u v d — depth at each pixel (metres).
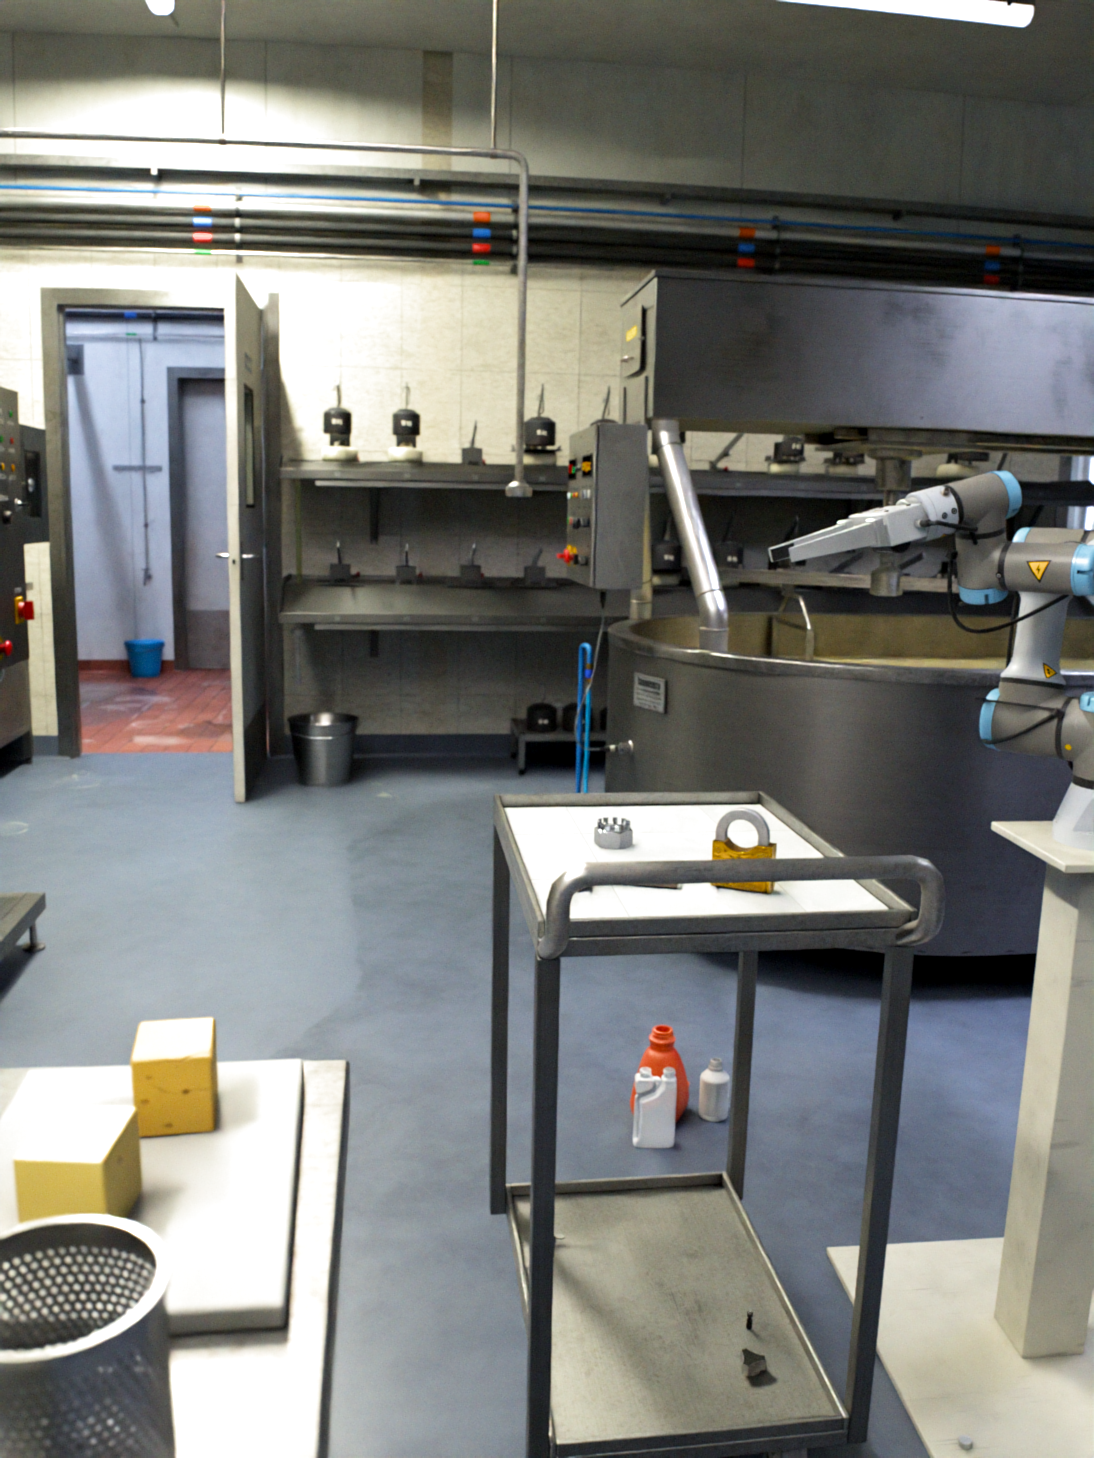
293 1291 0.574
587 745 4.488
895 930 1.297
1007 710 1.673
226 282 4.655
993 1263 1.964
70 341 8.439
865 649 4.621
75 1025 2.838
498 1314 1.841
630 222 5.672
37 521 3.368
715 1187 1.946
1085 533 1.628
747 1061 1.904
